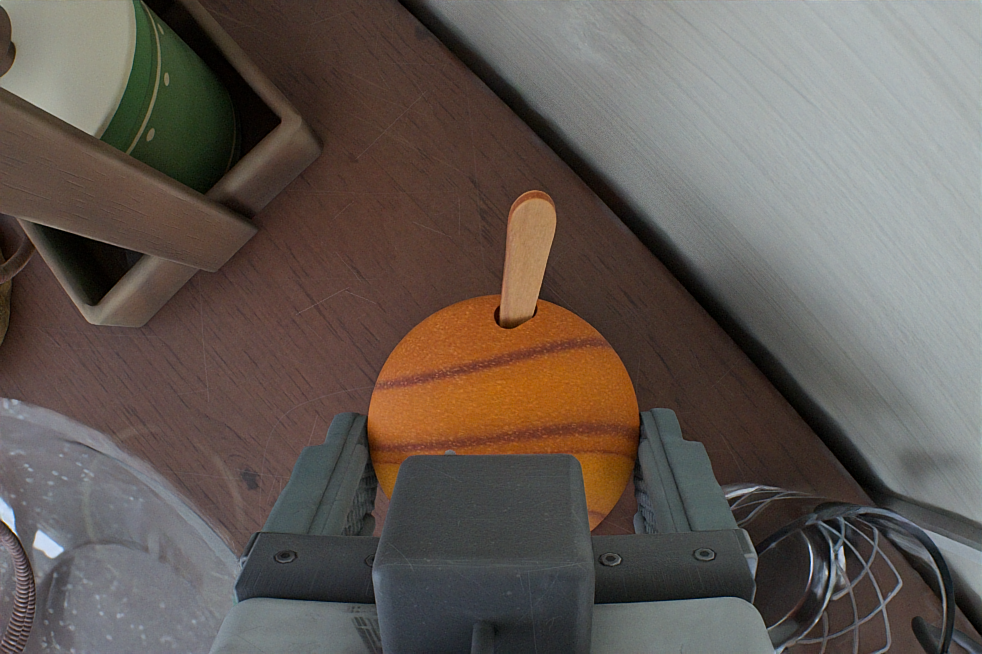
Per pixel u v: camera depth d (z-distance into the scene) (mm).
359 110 336
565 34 247
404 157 334
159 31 243
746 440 325
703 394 326
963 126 118
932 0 102
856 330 233
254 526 328
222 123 302
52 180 178
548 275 330
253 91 331
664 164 269
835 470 323
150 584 327
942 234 150
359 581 138
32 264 336
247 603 130
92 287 301
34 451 332
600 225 331
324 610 128
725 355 327
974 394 188
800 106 163
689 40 183
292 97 337
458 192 333
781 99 168
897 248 172
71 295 290
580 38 239
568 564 107
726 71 180
